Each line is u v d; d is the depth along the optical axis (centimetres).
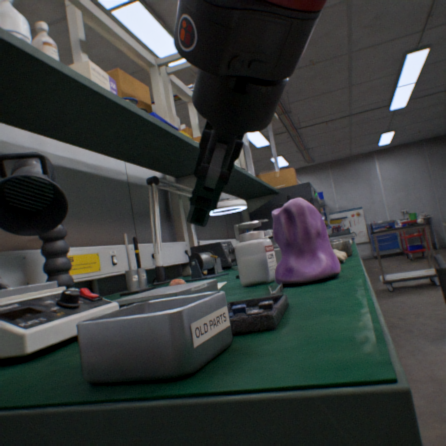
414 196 1077.3
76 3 131.2
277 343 23.5
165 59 180.1
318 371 17.3
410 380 205.4
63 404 19.3
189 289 50.7
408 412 14.4
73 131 100.5
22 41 63.0
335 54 478.4
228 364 20.8
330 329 24.7
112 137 109.9
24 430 19.5
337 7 380.4
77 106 86.5
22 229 59.9
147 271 150.0
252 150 868.8
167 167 154.6
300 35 27.9
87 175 125.9
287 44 27.8
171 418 17.2
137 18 336.8
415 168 1079.2
